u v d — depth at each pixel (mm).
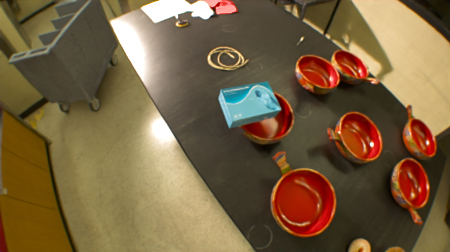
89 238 1189
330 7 1542
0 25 1008
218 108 769
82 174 1456
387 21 1155
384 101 831
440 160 654
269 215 568
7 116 1013
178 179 1496
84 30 1387
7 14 1151
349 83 842
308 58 860
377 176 629
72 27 1208
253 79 854
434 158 662
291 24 1120
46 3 3265
